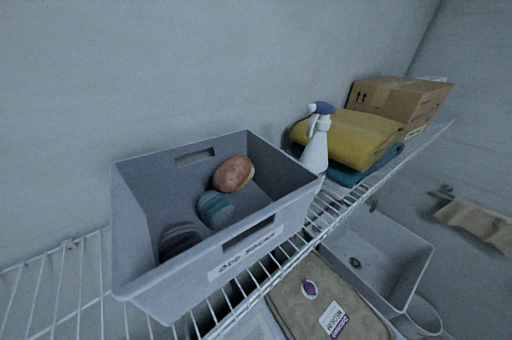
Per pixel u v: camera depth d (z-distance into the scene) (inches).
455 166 41.75
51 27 9.56
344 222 54.98
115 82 11.85
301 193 10.94
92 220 14.95
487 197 39.72
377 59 31.61
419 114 26.18
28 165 11.33
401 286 45.45
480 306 47.46
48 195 12.55
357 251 56.70
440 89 25.69
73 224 14.27
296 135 21.82
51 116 10.92
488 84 34.86
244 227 9.03
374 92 27.50
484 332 48.84
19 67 9.55
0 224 11.88
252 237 10.48
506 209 38.35
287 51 19.01
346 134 19.45
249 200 17.71
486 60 34.22
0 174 10.86
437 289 53.79
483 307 47.07
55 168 12.10
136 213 13.24
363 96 28.93
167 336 31.05
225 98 17.05
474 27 34.12
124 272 7.51
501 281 42.81
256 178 19.40
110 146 13.28
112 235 8.30
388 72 36.84
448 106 39.50
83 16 9.97
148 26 11.61
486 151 37.65
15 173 11.18
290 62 19.94
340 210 54.40
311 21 19.19
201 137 17.39
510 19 31.38
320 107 13.39
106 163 13.63
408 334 55.79
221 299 37.95
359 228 60.84
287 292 30.81
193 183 17.36
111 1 10.31
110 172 12.02
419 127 29.57
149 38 11.88
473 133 38.12
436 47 38.21
